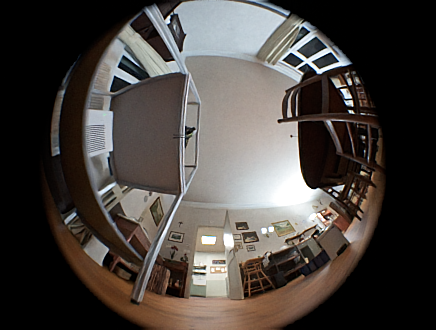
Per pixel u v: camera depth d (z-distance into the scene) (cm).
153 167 77.0
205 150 322.7
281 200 393.6
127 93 53.3
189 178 113.3
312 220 249.4
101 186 71.6
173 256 171.7
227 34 100.7
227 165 338.7
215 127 299.2
